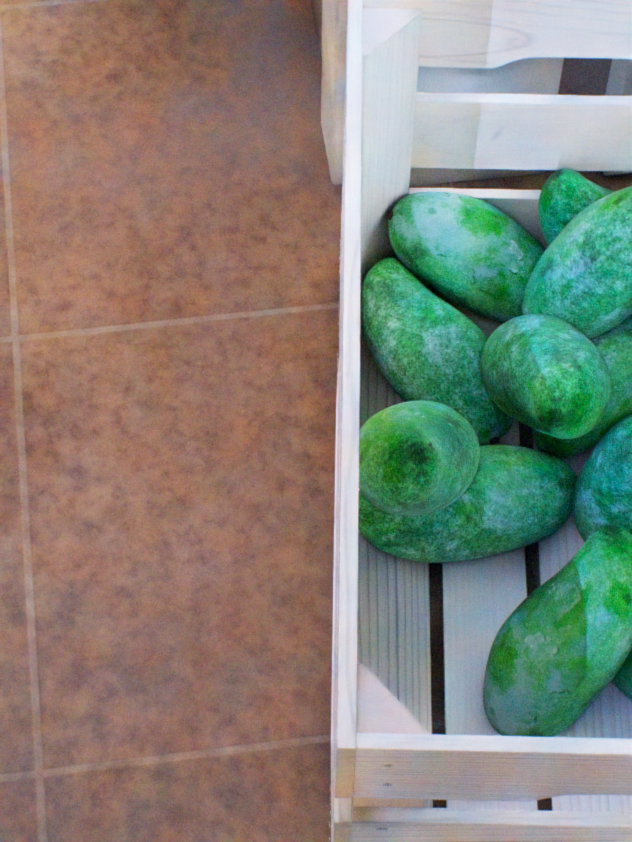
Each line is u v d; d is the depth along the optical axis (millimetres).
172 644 1182
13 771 1135
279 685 1167
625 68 1288
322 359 1305
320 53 1467
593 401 1088
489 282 1242
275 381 1294
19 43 1471
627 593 1051
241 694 1164
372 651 1161
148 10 1492
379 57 1121
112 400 1285
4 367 1300
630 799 1108
